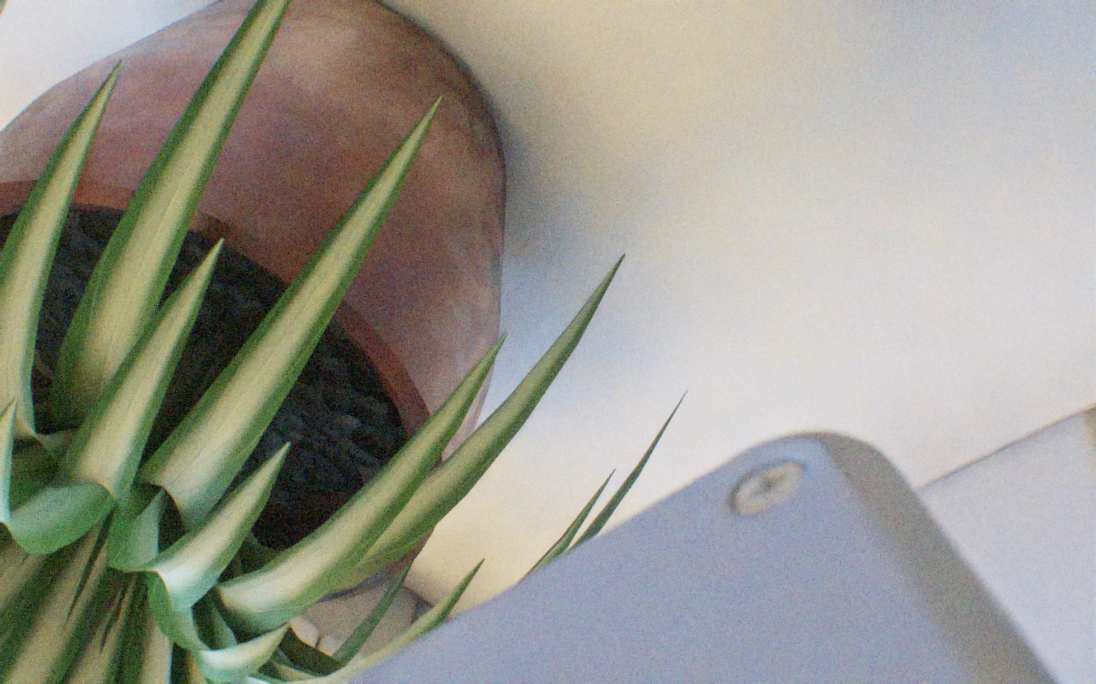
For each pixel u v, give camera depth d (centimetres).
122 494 16.5
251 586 16.7
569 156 29.4
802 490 5.5
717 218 29.8
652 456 36.0
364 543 16.7
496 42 27.7
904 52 26.0
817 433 5.9
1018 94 26.2
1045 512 31.2
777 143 28.1
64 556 21.9
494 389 35.3
